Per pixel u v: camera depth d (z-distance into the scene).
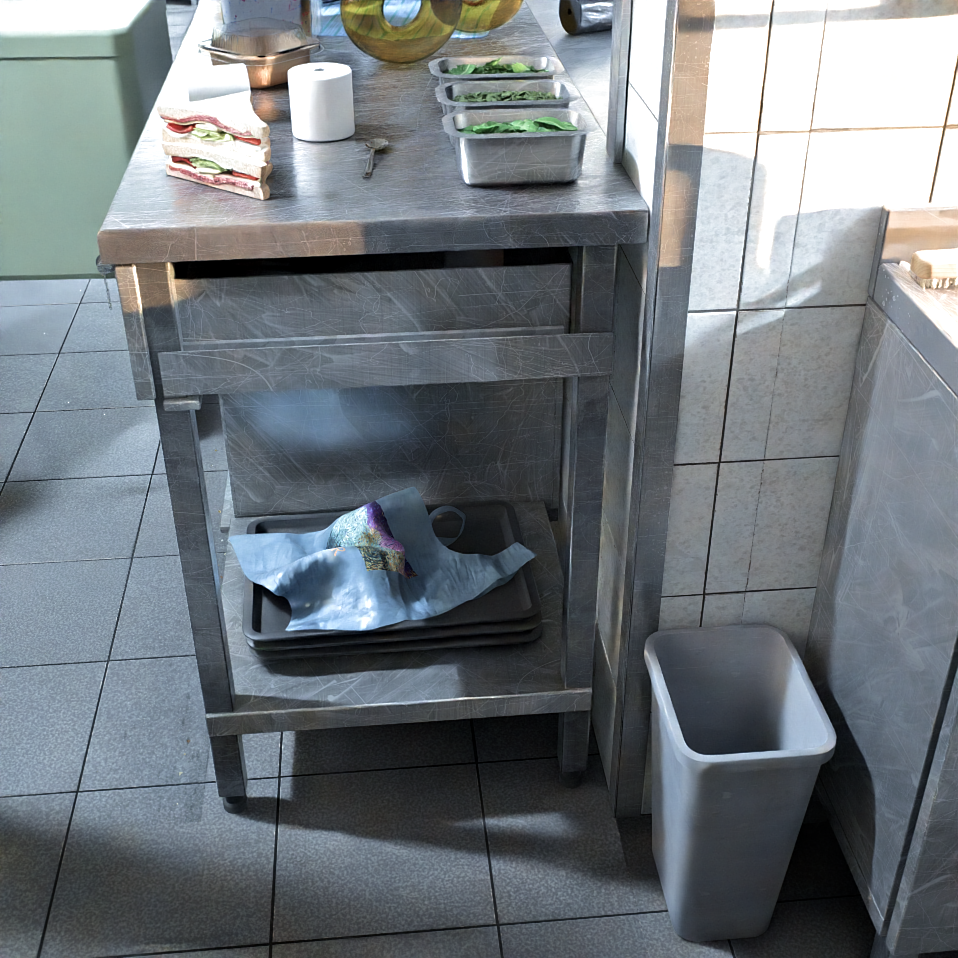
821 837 1.795
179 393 1.453
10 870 1.748
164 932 1.660
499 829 1.809
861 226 1.366
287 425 2.053
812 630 1.645
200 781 1.890
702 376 1.447
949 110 1.305
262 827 1.813
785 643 1.600
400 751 1.942
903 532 1.340
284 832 1.805
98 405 2.881
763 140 1.303
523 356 1.471
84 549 2.399
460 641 1.819
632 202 1.403
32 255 2.475
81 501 2.541
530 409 2.081
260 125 1.383
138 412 2.852
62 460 2.676
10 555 2.383
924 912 1.407
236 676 1.789
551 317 1.479
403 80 1.841
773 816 1.505
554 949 1.637
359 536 1.871
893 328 1.337
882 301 1.362
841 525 1.520
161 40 2.550
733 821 1.503
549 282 1.455
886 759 1.420
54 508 2.519
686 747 1.443
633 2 1.418
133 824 1.819
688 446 1.496
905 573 1.341
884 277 1.354
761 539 1.582
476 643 1.816
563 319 1.482
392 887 1.722
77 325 3.243
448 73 1.657
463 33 2.081
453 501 2.164
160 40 2.540
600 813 1.834
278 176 1.481
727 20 1.234
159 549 2.399
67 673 2.098
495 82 1.586
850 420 1.473
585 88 1.802
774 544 1.588
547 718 2.003
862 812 1.503
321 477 2.112
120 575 2.329
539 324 1.483
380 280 1.433
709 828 1.506
